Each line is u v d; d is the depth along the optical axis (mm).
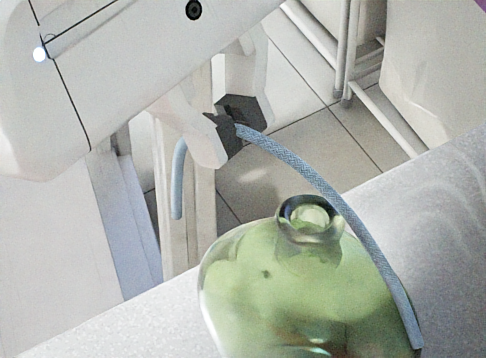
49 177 512
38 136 505
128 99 528
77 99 514
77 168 1523
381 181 747
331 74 1937
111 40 520
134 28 527
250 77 582
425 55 1692
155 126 1034
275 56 1958
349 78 1852
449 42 1626
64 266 1445
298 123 1884
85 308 1414
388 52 1777
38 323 1404
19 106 498
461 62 1618
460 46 1606
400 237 725
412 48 1715
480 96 1612
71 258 1451
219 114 592
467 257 717
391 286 587
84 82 515
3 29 490
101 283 1432
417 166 753
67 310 1413
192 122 561
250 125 583
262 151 1855
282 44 1971
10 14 491
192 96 558
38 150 505
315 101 1907
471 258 716
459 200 739
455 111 1682
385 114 1892
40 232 1472
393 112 1894
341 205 571
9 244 1463
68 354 684
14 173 510
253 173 1833
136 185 1648
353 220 573
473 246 721
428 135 1772
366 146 1859
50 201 1496
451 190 743
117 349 685
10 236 1469
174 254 1128
